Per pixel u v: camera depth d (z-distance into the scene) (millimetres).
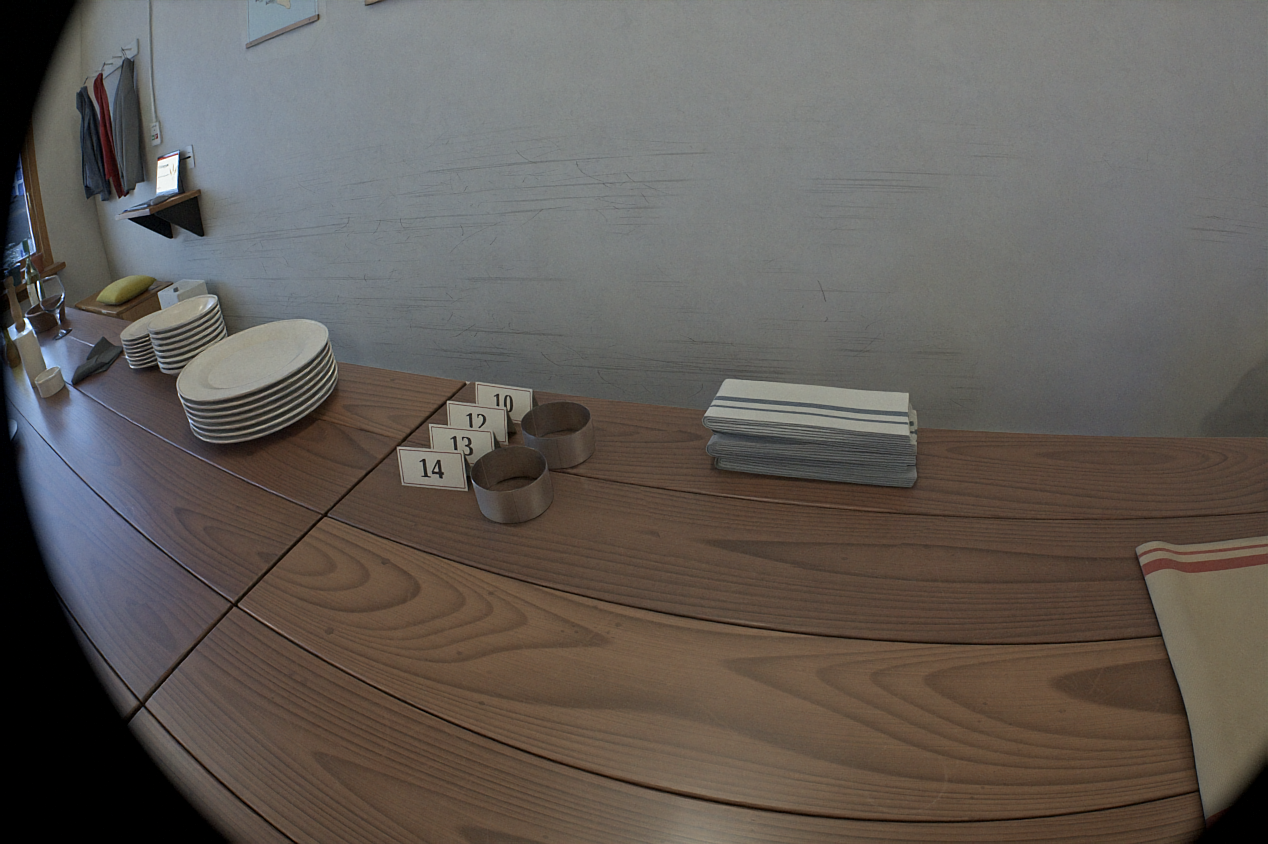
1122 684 347
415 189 1950
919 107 1493
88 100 2221
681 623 469
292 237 2194
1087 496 564
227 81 1996
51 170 2242
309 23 1800
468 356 2159
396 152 1914
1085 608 429
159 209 2034
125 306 2286
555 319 2003
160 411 753
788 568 523
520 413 756
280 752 301
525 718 376
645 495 627
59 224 2385
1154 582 425
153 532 494
